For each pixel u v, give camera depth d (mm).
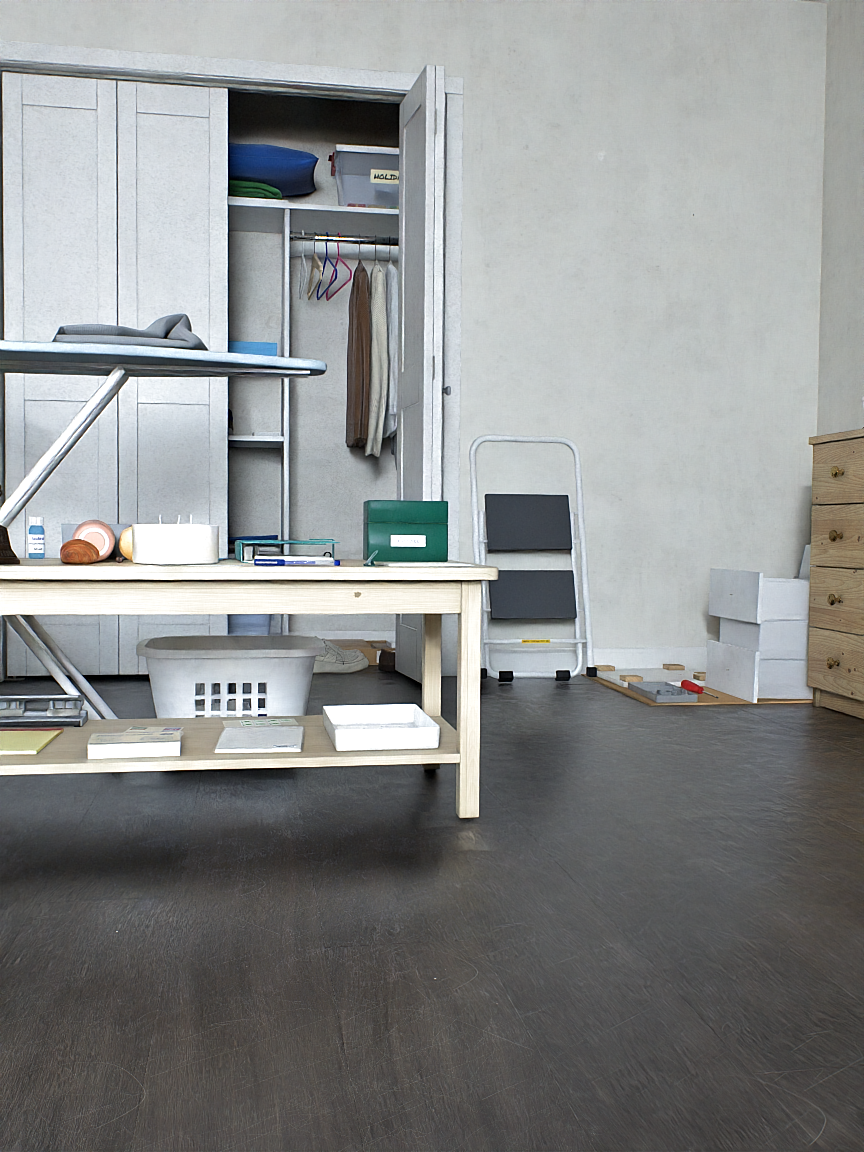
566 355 3970
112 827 1912
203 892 1575
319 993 1235
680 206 4016
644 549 4052
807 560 4066
